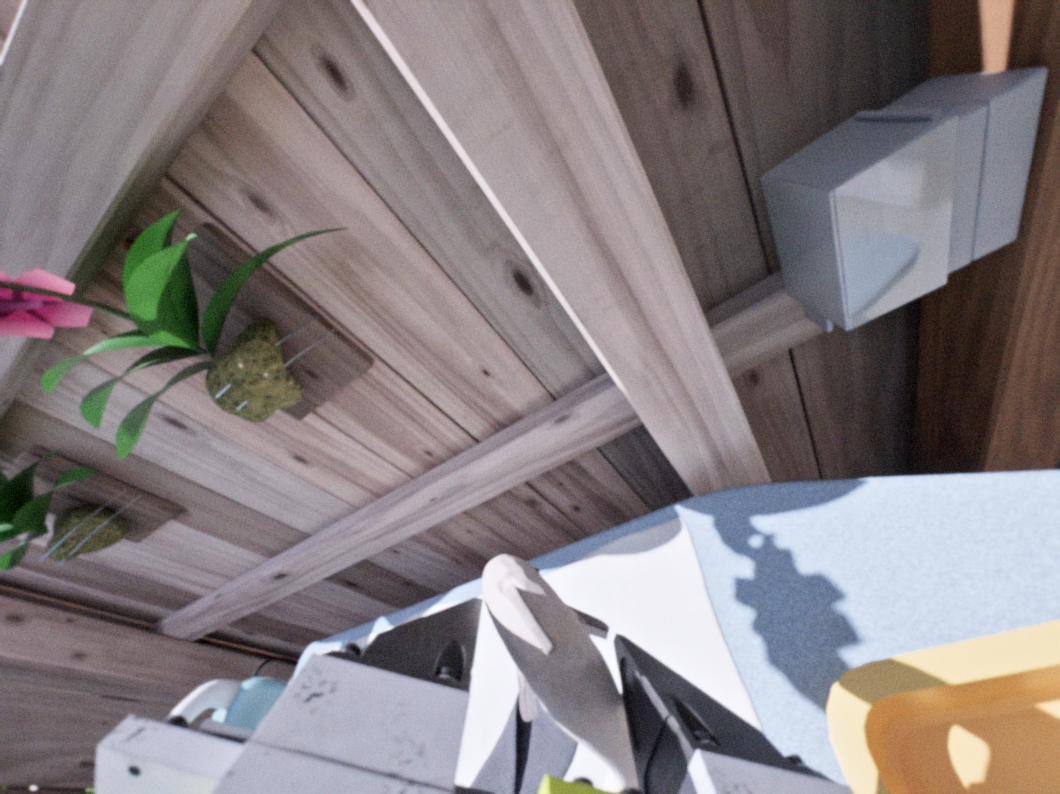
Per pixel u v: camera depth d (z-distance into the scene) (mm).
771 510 336
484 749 349
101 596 785
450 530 678
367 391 461
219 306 305
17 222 287
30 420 463
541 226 228
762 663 273
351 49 261
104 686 783
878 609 255
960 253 260
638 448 557
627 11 256
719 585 322
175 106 248
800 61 277
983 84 214
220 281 345
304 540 676
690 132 303
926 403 449
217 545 674
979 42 217
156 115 250
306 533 666
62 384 431
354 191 319
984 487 262
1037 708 192
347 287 374
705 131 303
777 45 271
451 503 560
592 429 471
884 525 282
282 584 705
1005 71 210
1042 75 196
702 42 268
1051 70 195
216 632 942
